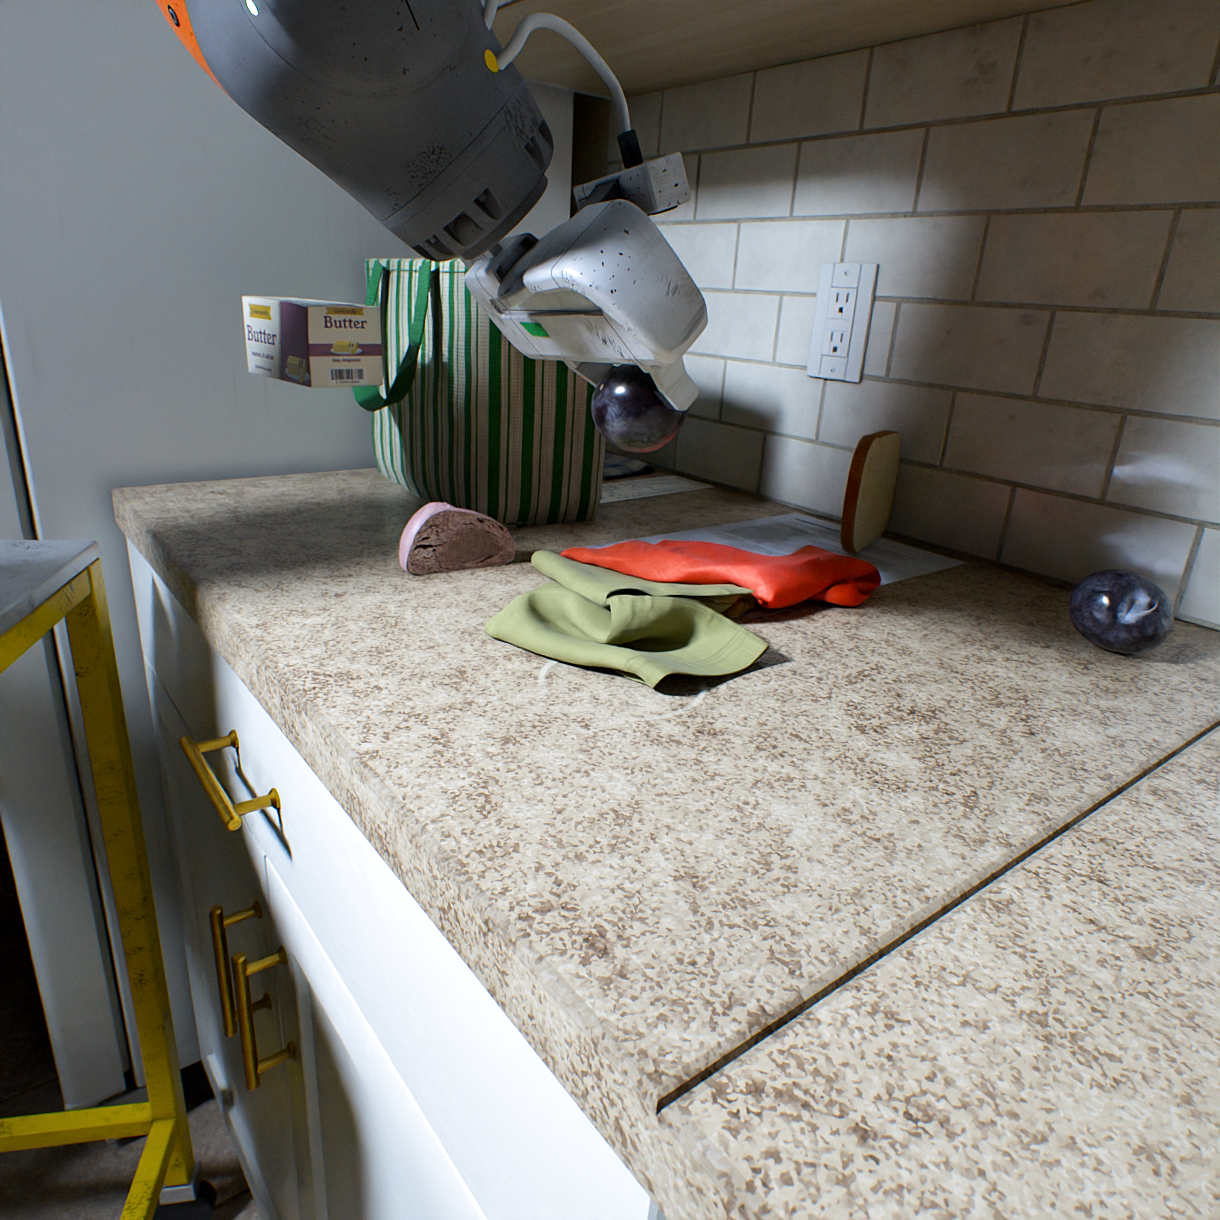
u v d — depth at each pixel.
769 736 0.463
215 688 0.678
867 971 0.304
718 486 1.072
